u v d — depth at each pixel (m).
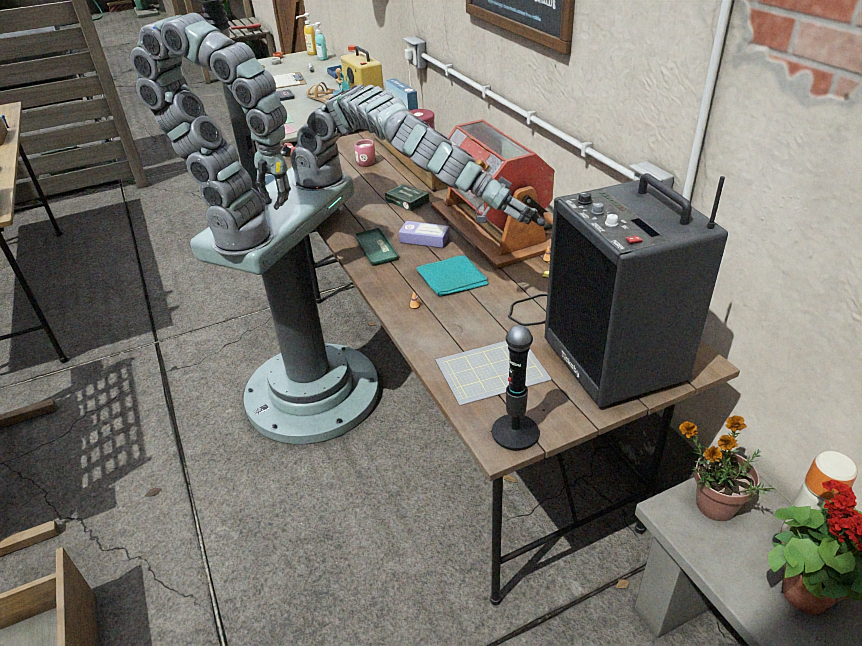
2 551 2.141
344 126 2.044
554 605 1.925
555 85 2.060
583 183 2.081
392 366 2.792
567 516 2.161
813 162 1.335
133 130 5.153
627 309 1.341
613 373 1.446
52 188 4.149
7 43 3.650
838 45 1.218
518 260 2.021
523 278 1.955
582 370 1.541
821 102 1.281
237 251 1.922
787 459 1.644
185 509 2.262
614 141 1.882
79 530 2.216
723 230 1.314
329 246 2.169
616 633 1.849
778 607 1.425
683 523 1.602
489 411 1.532
